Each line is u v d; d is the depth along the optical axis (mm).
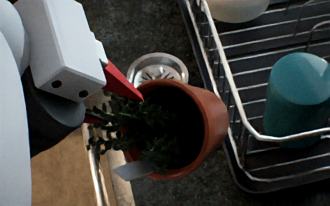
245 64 1010
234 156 926
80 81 431
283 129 877
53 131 428
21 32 412
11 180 261
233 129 892
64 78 422
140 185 910
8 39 401
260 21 1055
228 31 1045
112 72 490
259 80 994
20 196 264
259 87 988
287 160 922
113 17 1070
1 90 281
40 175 1960
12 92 289
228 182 910
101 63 465
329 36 1033
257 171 913
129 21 1065
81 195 1924
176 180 913
